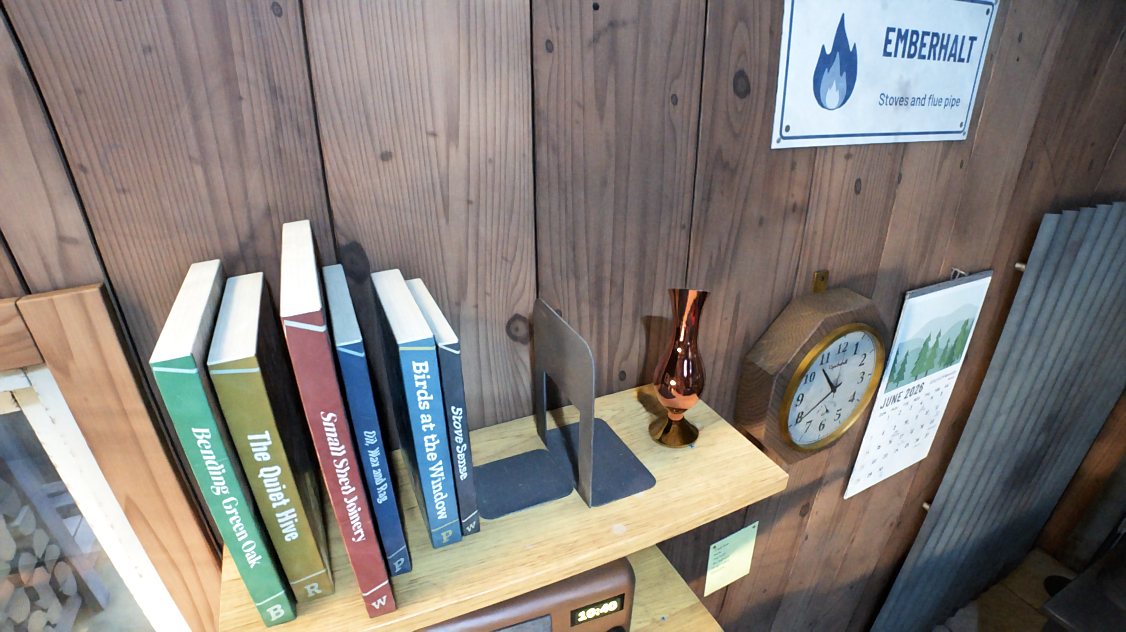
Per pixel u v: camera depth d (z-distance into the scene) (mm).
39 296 376
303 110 415
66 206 369
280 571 387
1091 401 1543
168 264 418
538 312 527
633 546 482
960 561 1602
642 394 675
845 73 619
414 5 414
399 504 513
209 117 388
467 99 465
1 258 364
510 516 501
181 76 368
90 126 356
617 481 539
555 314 489
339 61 410
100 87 349
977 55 705
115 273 403
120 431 439
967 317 980
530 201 531
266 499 360
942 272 895
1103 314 1259
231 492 332
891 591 1419
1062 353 1243
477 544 472
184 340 300
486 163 497
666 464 563
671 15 505
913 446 1106
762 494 536
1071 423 1545
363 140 444
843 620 1439
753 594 1097
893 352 904
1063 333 1179
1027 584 2014
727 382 763
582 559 460
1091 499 1974
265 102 400
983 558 1741
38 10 319
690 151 580
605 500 517
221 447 317
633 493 525
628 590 622
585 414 472
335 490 341
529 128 499
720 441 594
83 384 411
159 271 417
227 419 326
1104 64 858
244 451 339
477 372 588
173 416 297
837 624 1431
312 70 405
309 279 324
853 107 647
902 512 1274
